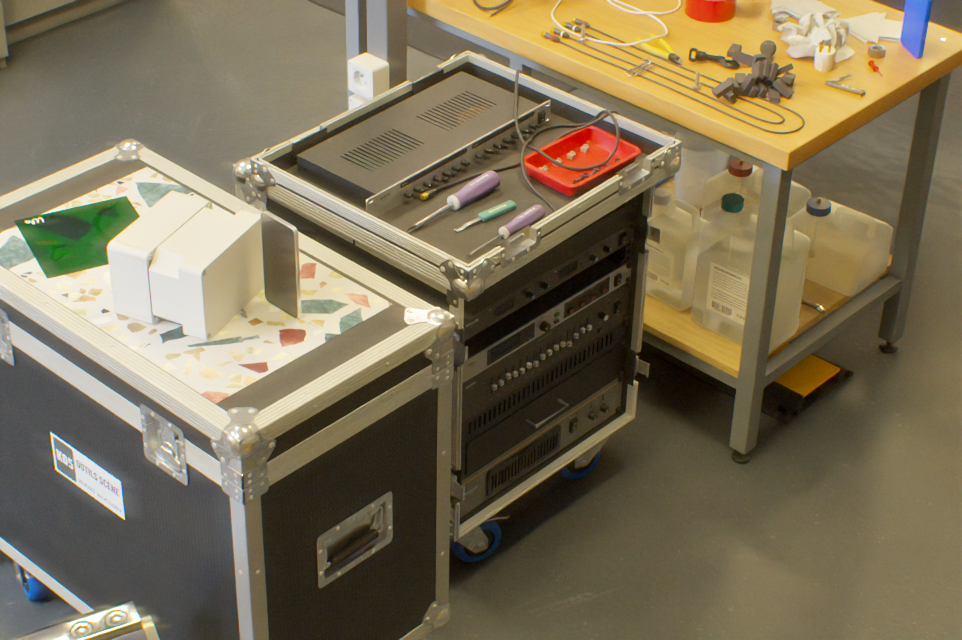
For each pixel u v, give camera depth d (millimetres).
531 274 3317
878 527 3696
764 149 3409
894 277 4061
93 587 3195
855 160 4876
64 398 2976
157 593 3036
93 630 2832
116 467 2951
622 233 3485
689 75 3607
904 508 3745
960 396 4053
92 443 2974
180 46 5320
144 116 4984
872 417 3985
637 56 3660
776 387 3999
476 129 3439
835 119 3477
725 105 3509
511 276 3273
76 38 5347
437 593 3217
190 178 3237
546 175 3335
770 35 3756
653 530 3674
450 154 3363
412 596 3165
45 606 3464
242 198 3458
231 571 2833
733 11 3807
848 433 3938
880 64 3663
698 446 3892
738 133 3436
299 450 2764
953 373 4121
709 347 3803
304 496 2822
